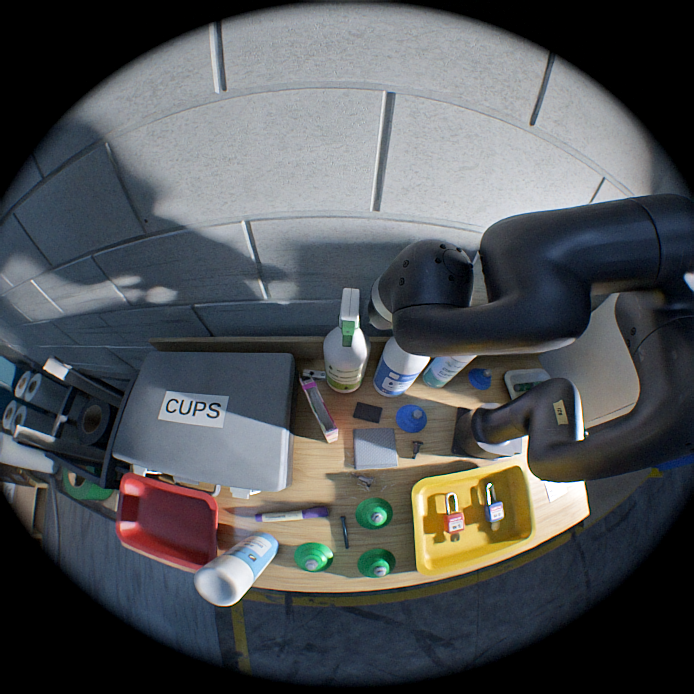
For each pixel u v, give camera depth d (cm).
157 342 46.1
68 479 52.0
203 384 39.5
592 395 40.4
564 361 52.0
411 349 18.9
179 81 8.3
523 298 11.3
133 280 35.1
